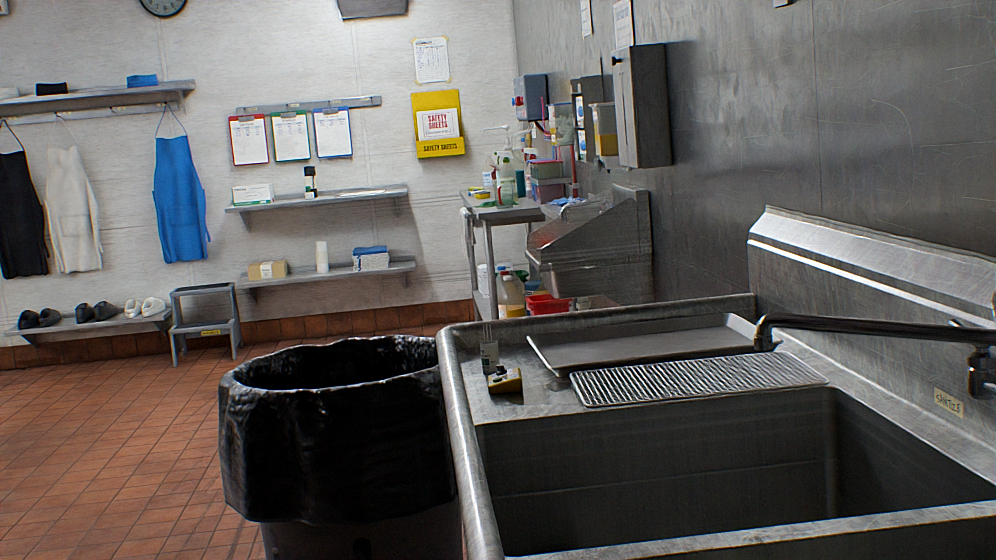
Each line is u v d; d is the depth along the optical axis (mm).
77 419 5761
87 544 3918
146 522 4090
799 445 1871
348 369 3004
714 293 2984
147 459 4909
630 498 1860
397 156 7308
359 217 7344
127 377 6696
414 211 7368
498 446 1829
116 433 5406
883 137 1830
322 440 2435
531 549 1859
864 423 1741
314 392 2453
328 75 7198
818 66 2082
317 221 7326
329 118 7202
